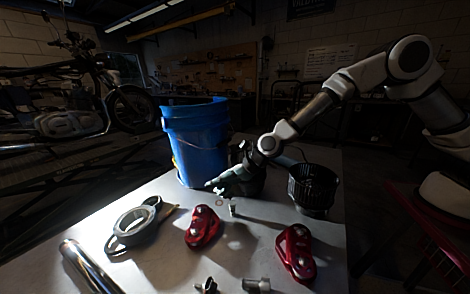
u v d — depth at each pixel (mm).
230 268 381
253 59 3831
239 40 3876
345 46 2871
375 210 1552
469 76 2286
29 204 1605
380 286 879
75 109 1488
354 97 2874
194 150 567
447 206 462
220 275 368
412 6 2324
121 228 450
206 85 4915
